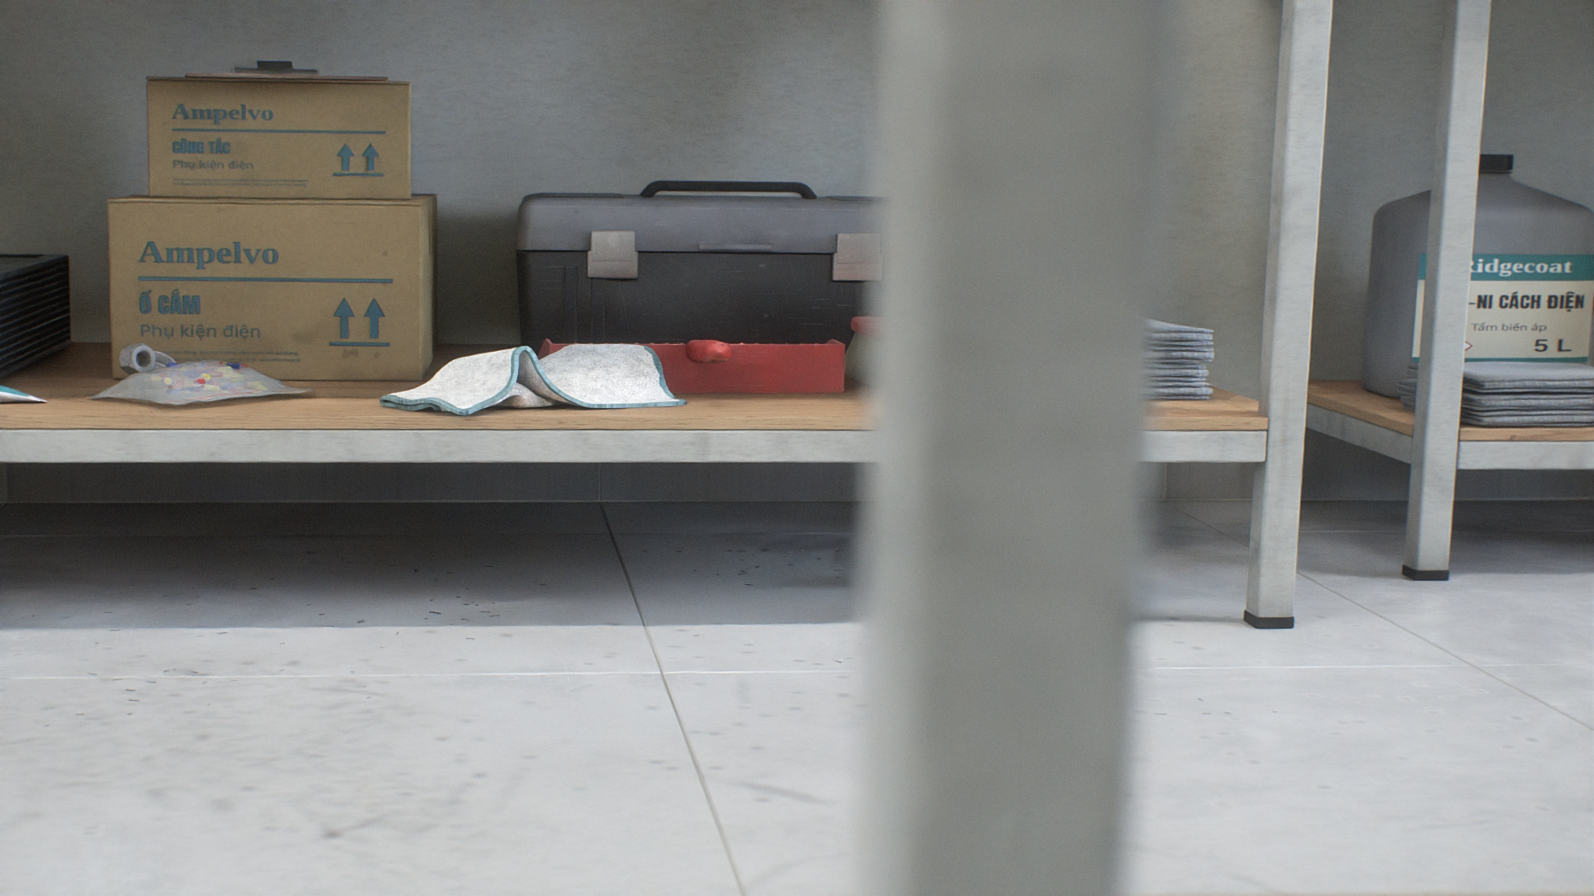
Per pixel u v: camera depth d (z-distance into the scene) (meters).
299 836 1.310
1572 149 2.540
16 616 1.884
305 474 2.468
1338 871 1.272
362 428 1.801
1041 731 0.289
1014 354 0.280
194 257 2.014
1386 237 2.341
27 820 1.333
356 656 1.758
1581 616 1.969
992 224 0.277
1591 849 1.318
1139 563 0.287
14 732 1.525
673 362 1.981
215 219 2.010
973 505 0.283
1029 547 0.285
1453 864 1.287
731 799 1.394
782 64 2.442
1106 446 0.283
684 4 2.422
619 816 1.356
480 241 2.445
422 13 2.398
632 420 1.820
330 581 2.048
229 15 2.380
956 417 0.281
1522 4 2.506
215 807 1.363
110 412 1.799
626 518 2.403
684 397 1.954
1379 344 2.359
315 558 2.156
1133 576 0.287
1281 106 1.842
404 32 2.400
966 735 0.288
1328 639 1.865
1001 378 0.280
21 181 2.389
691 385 1.987
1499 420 2.103
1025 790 0.290
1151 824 1.355
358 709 1.598
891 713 0.292
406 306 2.034
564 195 2.246
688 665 1.743
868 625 0.308
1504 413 2.107
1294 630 1.897
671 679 1.698
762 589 2.037
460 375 1.878
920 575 0.284
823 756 1.493
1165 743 1.537
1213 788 1.432
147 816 1.344
